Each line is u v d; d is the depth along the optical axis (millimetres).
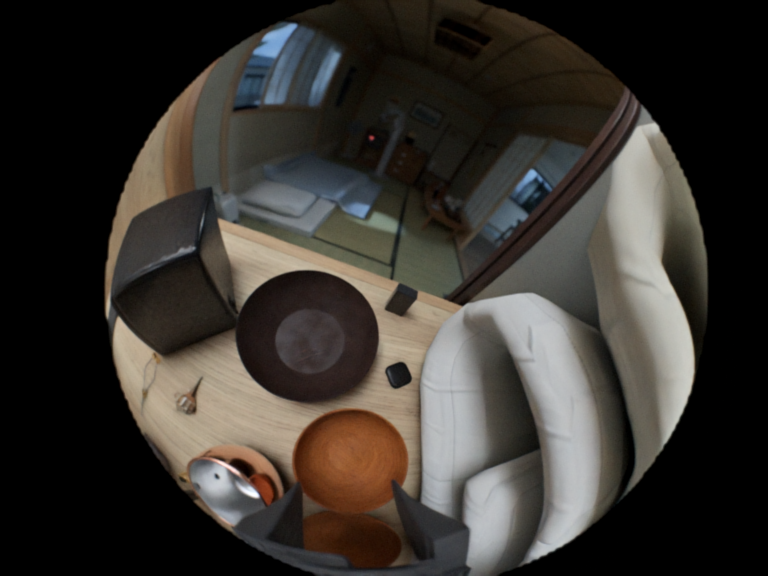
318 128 1845
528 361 108
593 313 454
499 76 1149
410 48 1194
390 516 116
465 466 146
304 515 81
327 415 143
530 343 114
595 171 158
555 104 966
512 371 256
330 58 883
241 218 1113
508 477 93
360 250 1534
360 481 132
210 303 123
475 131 2737
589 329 115
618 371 65
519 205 3982
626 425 52
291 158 1729
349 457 152
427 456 157
